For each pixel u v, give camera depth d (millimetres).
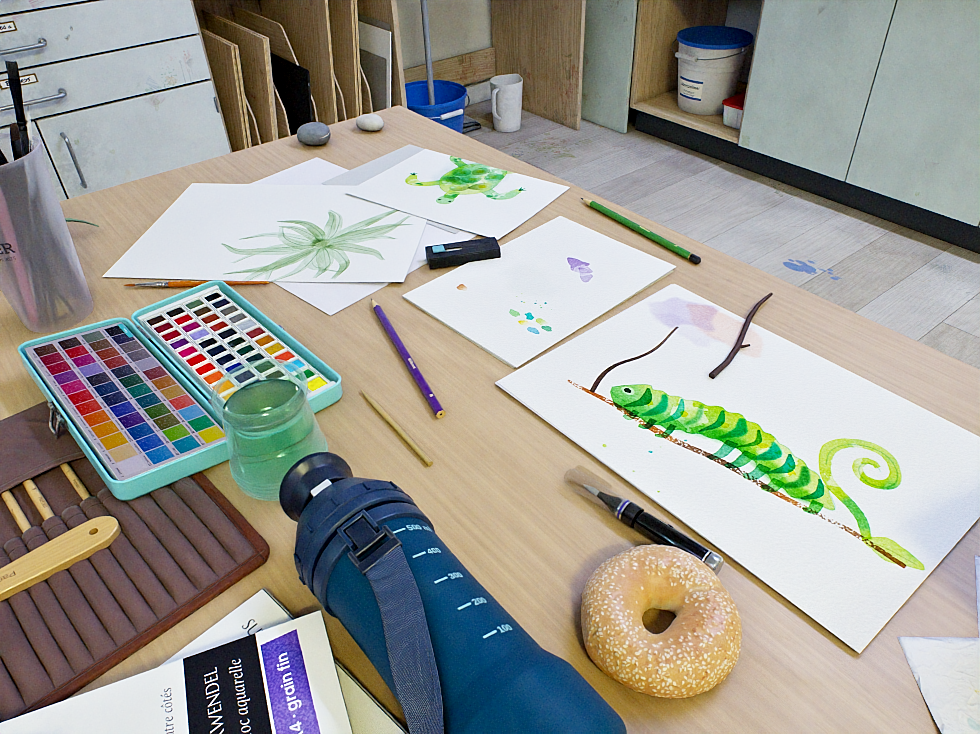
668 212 2377
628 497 475
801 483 475
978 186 1987
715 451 500
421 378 566
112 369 563
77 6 1697
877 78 2076
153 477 473
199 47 1903
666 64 2849
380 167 894
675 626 380
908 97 2033
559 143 2854
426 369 585
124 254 743
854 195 2339
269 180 876
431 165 889
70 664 391
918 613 404
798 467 486
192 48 1893
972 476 476
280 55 2265
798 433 511
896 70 2028
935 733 354
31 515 477
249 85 2206
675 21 2767
